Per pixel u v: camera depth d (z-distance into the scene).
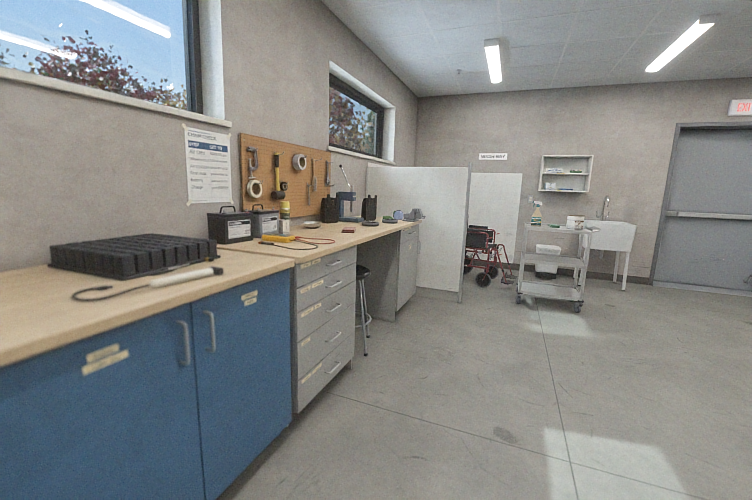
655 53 3.431
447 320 3.160
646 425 1.781
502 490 1.370
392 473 1.440
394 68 4.187
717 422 1.813
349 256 2.021
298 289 1.548
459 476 1.434
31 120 1.148
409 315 3.255
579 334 2.930
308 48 2.597
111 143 1.391
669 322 3.267
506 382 2.159
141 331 0.880
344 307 2.024
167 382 0.965
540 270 4.849
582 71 4.039
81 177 1.304
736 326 3.207
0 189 1.093
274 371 1.437
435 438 1.652
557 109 4.755
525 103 4.897
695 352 2.642
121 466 0.861
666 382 2.202
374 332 2.848
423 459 1.520
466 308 3.496
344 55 3.124
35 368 0.678
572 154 4.769
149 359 0.908
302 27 2.501
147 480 0.932
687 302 3.910
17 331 0.685
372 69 3.731
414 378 2.175
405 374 2.218
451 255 3.617
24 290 0.935
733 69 3.743
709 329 3.117
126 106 1.430
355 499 1.312
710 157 4.392
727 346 2.763
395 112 4.553
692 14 2.658
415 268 3.549
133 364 0.868
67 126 1.245
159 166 1.593
